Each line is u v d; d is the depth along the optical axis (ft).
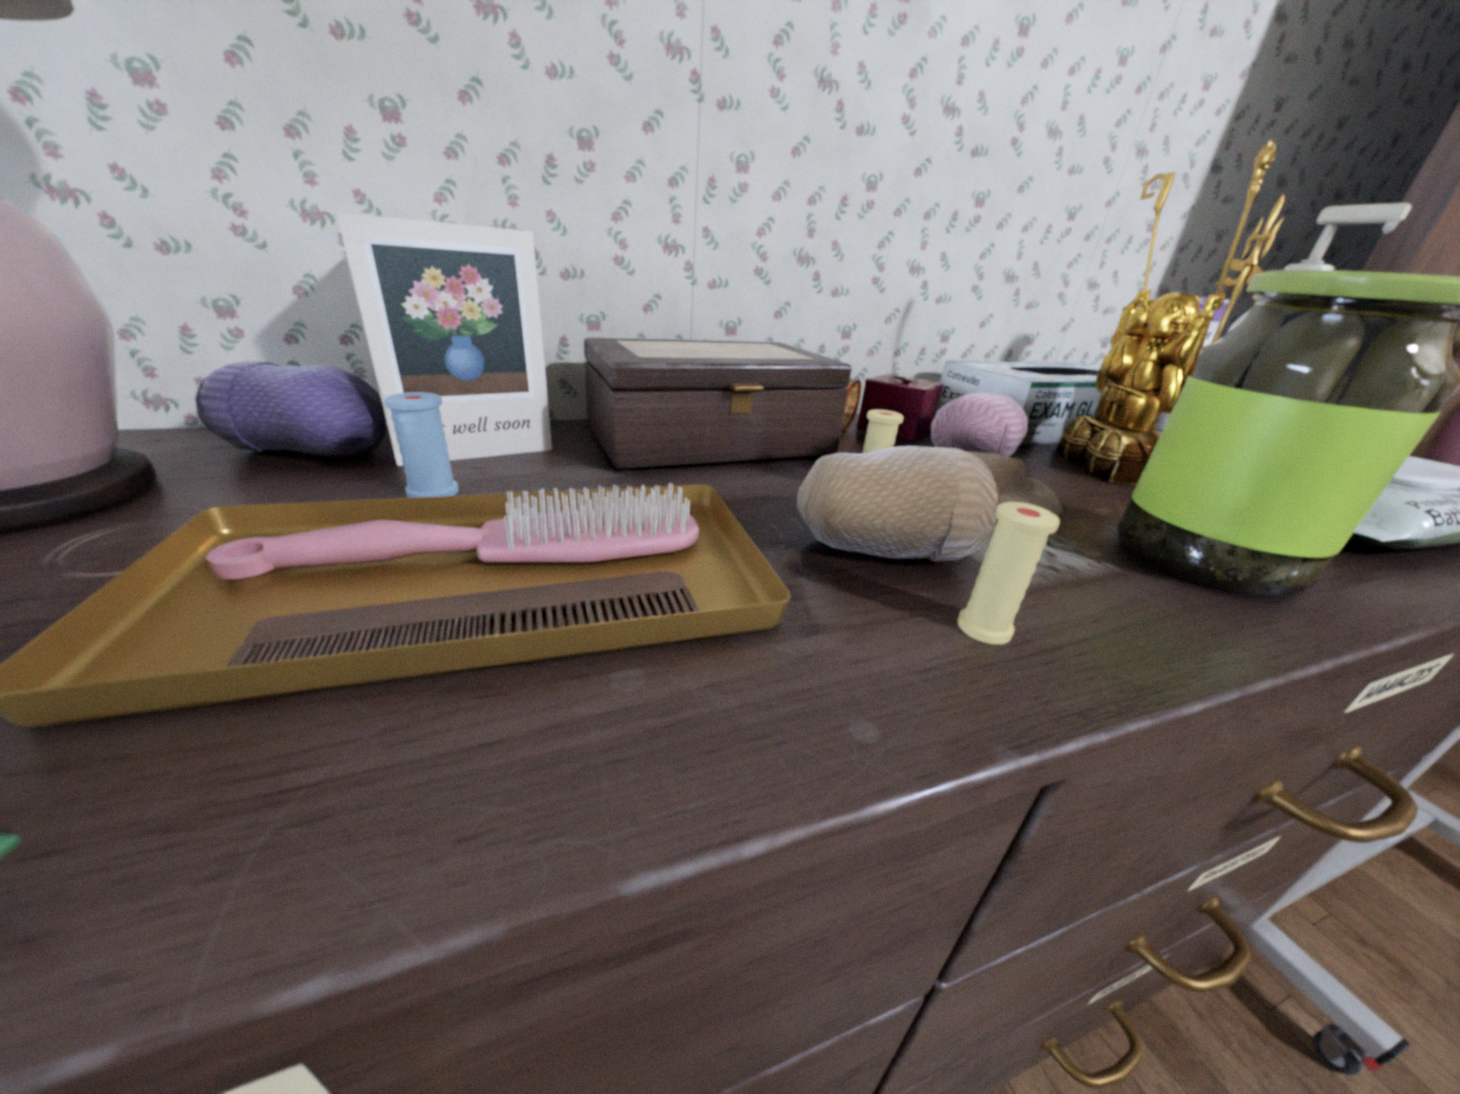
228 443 1.309
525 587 0.796
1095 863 0.949
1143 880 1.134
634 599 0.791
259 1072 0.424
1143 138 1.975
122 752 0.531
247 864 0.446
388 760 0.544
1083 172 1.957
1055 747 0.626
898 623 0.827
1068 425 1.710
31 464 0.880
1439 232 1.810
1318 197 2.419
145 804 0.485
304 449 1.216
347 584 0.803
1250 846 1.353
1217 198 2.225
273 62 1.163
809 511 0.964
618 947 0.522
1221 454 0.921
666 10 1.345
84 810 0.476
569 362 1.662
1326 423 0.822
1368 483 0.847
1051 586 0.966
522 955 0.438
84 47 1.069
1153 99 1.914
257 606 0.741
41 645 0.585
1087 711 0.682
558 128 1.383
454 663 0.646
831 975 0.762
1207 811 1.044
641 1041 0.646
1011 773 0.599
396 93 1.251
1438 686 1.219
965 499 0.887
